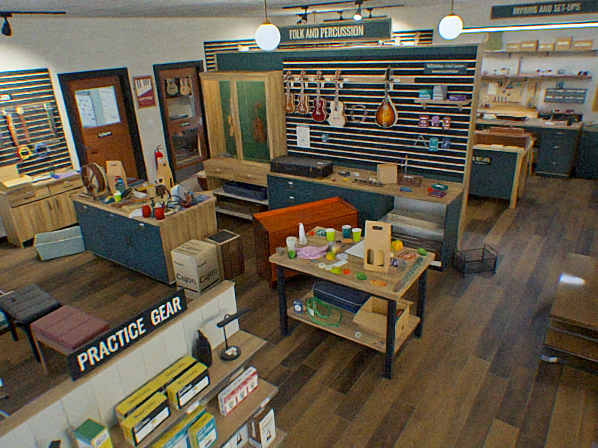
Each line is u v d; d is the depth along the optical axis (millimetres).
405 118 4992
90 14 5958
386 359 3379
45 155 6475
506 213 6341
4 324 4250
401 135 5076
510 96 8083
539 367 3476
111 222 5026
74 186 6476
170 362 2009
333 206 5055
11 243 6232
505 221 6085
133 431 1686
